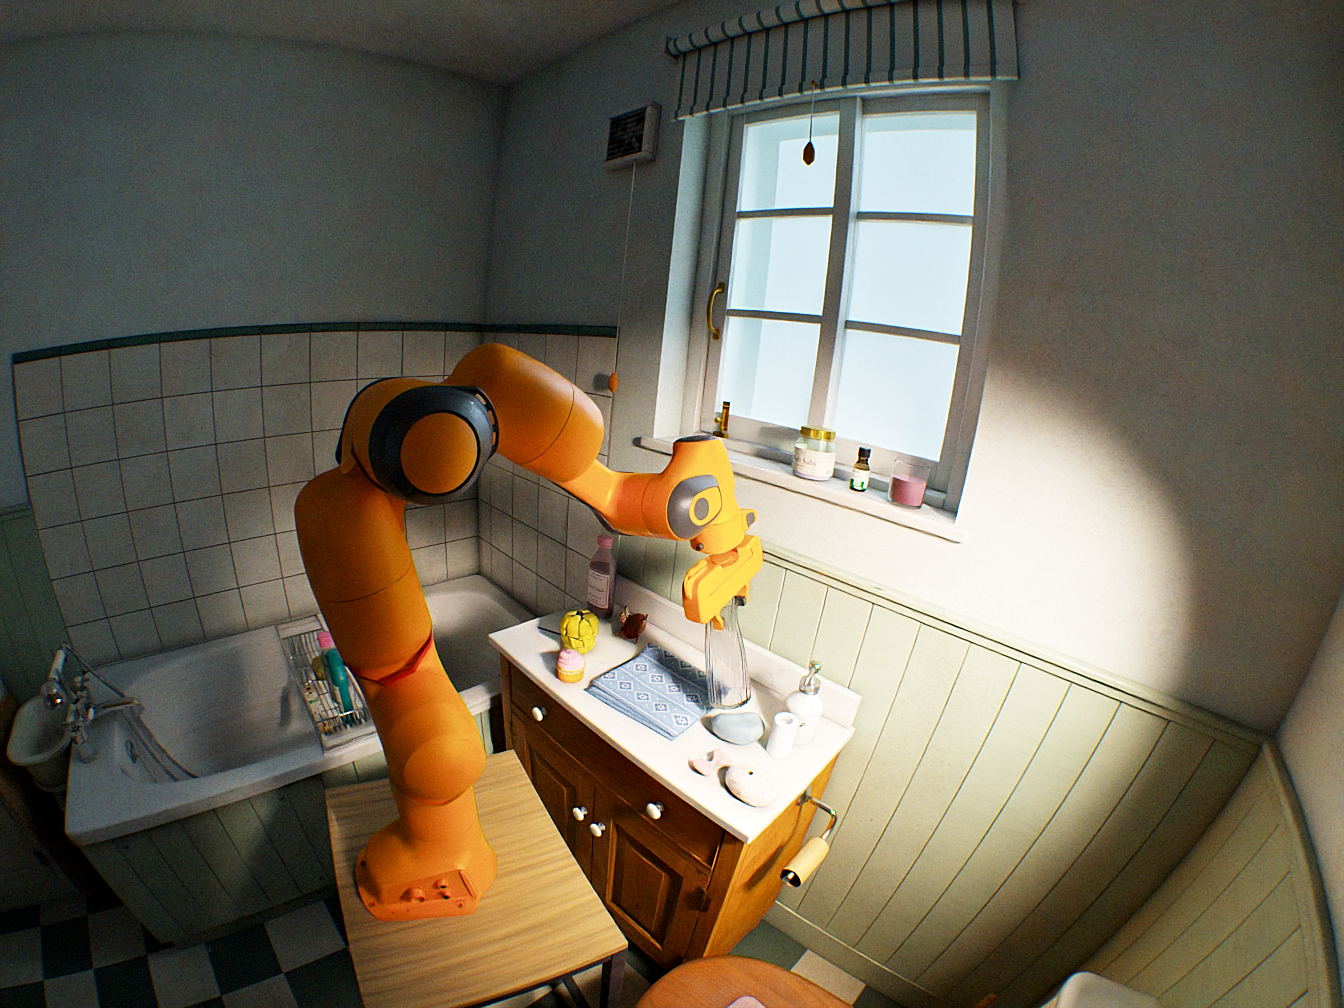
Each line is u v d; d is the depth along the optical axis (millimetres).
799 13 696
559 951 562
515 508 1709
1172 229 446
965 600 793
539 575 1675
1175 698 535
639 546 1312
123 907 731
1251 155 309
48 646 835
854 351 1015
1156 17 316
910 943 905
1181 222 432
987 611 768
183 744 1128
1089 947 602
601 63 1116
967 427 824
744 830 705
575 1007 931
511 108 1422
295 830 954
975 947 787
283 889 940
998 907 754
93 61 479
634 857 964
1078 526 644
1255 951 200
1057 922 659
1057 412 642
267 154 992
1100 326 567
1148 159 435
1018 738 730
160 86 670
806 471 964
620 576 1357
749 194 1060
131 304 869
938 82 684
